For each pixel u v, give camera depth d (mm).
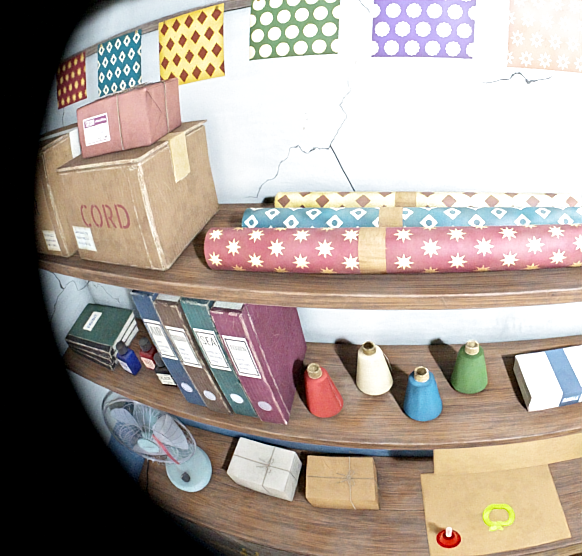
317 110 572
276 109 562
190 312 442
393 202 560
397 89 574
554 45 559
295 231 427
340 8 510
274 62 531
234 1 470
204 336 462
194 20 468
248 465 777
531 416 616
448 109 595
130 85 486
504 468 732
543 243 449
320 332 753
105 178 341
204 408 533
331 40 523
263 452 834
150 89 369
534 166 648
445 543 697
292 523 694
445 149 622
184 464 711
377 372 630
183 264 429
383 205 558
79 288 614
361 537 700
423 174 635
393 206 559
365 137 600
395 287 434
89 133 340
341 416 591
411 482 897
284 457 837
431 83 576
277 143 586
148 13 444
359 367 633
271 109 561
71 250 382
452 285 444
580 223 520
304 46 521
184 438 654
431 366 727
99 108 335
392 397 646
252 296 406
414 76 568
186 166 462
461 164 635
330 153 604
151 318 443
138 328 668
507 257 445
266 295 407
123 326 595
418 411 589
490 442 571
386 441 554
